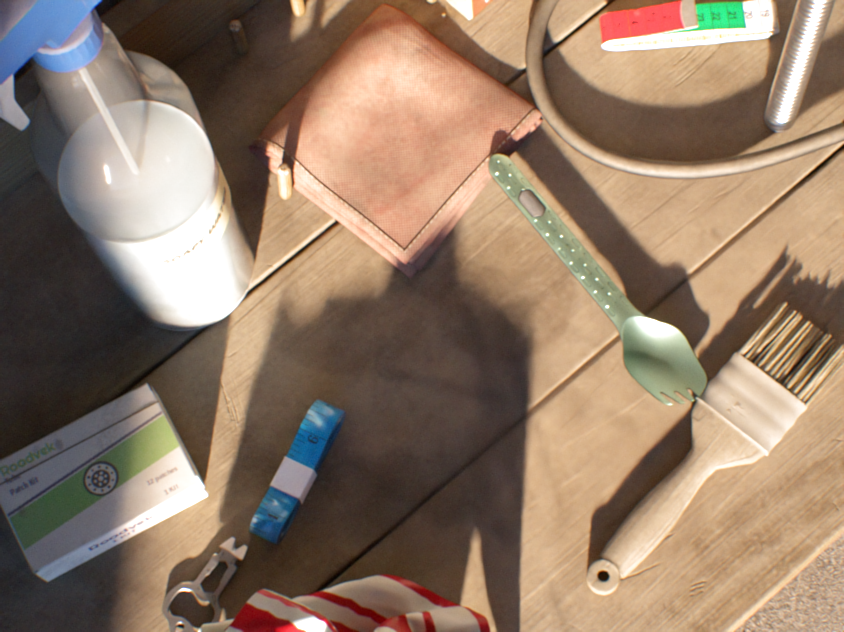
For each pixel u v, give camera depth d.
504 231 1.039
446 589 0.970
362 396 1.010
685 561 0.968
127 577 0.982
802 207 1.033
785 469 0.982
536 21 1.071
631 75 1.068
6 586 0.984
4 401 1.020
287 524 0.980
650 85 1.065
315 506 0.990
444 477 0.991
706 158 1.047
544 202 1.031
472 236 1.039
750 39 1.071
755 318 1.012
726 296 1.017
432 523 0.982
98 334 1.031
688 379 0.995
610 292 1.008
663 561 0.968
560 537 0.976
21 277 1.045
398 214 1.037
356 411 1.007
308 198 1.051
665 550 0.970
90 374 1.023
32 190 1.064
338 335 1.023
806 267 1.020
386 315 1.025
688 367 0.998
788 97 1.005
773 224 1.030
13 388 1.022
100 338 1.030
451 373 1.011
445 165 1.046
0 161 1.028
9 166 1.040
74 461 0.977
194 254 0.929
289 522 0.981
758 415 0.983
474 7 1.073
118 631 0.972
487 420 1.001
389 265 1.035
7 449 1.010
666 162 1.036
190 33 1.068
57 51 0.748
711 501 0.978
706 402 0.988
